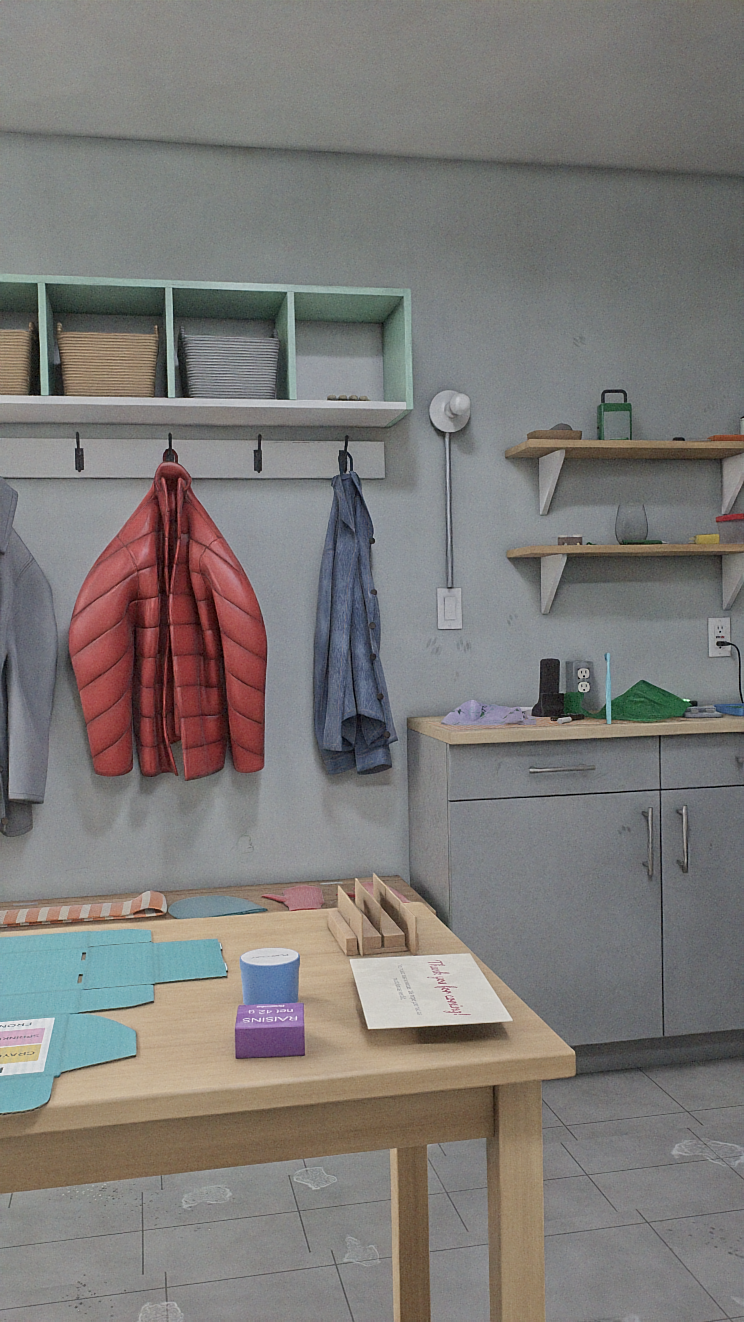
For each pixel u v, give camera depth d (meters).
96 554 2.939
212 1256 2.074
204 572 2.819
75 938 1.468
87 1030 1.133
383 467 3.064
